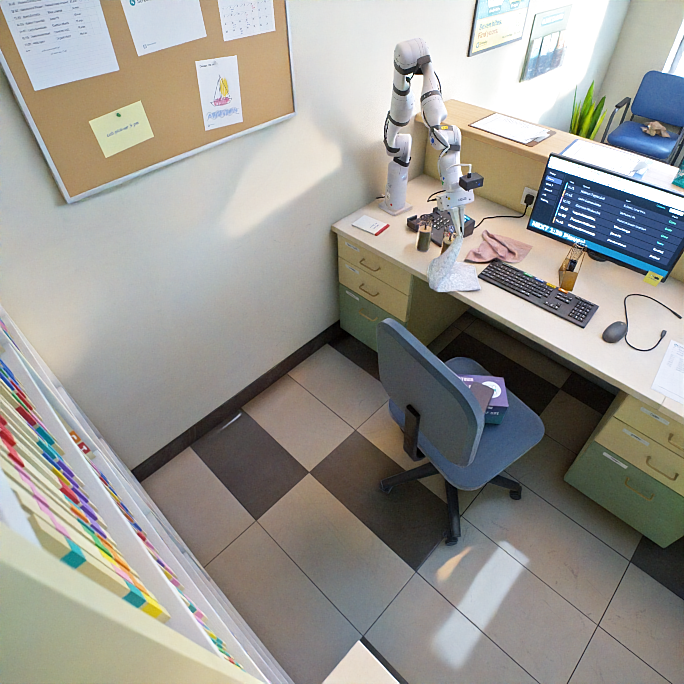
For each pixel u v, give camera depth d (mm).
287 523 1824
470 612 1587
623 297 1652
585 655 1481
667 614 1556
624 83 3556
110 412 1632
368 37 1608
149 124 1196
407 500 1885
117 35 1029
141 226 1351
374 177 2068
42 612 131
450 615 1582
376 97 1803
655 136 3338
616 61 3510
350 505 1874
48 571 133
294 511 1858
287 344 2250
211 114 1313
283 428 2138
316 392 2283
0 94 933
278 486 1936
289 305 2098
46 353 1329
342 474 1972
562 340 1504
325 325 2420
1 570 111
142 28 1059
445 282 1698
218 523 1826
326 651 1511
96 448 877
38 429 475
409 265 1797
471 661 1482
